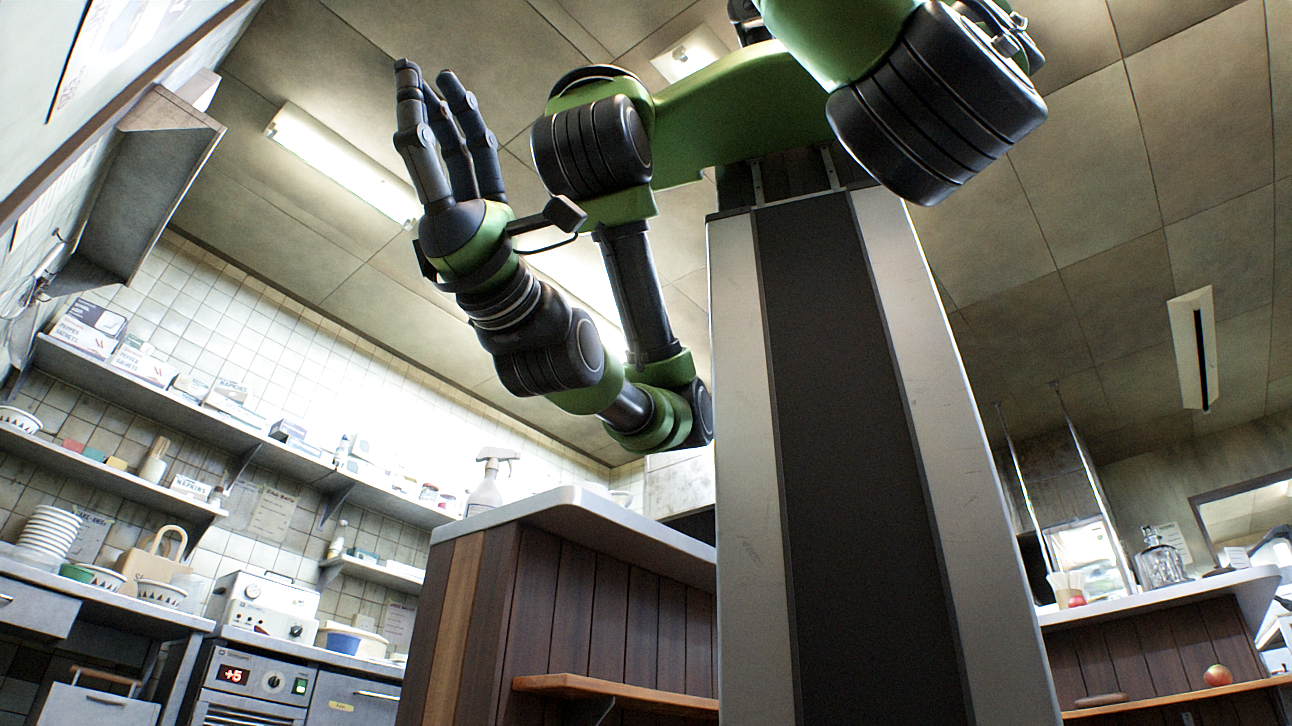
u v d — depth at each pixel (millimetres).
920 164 347
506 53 1836
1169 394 3287
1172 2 1570
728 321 710
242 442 2222
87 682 1634
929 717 415
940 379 579
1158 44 1683
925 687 428
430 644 1082
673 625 1314
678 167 894
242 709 1566
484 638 1000
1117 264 2478
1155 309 2700
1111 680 1730
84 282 1584
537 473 3597
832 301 679
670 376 808
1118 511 3812
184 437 2188
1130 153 2025
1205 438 3654
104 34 750
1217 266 2448
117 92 1010
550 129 716
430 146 400
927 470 531
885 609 472
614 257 777
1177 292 2599
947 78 312
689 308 2810
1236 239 2313
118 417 2019
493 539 1124
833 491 548
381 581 2526
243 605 1786
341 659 1809
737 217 815
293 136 2016
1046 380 3199
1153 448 3821
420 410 3136
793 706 450
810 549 523
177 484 2002
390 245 2513
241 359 2488
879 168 356
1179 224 2274
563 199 434
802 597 500
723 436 620
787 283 716
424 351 3108
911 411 570
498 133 2080
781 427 605
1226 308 2668
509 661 972
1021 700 401
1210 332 2791
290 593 1966
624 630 1199
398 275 2659
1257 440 3435
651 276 796
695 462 3205
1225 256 2396
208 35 1246
